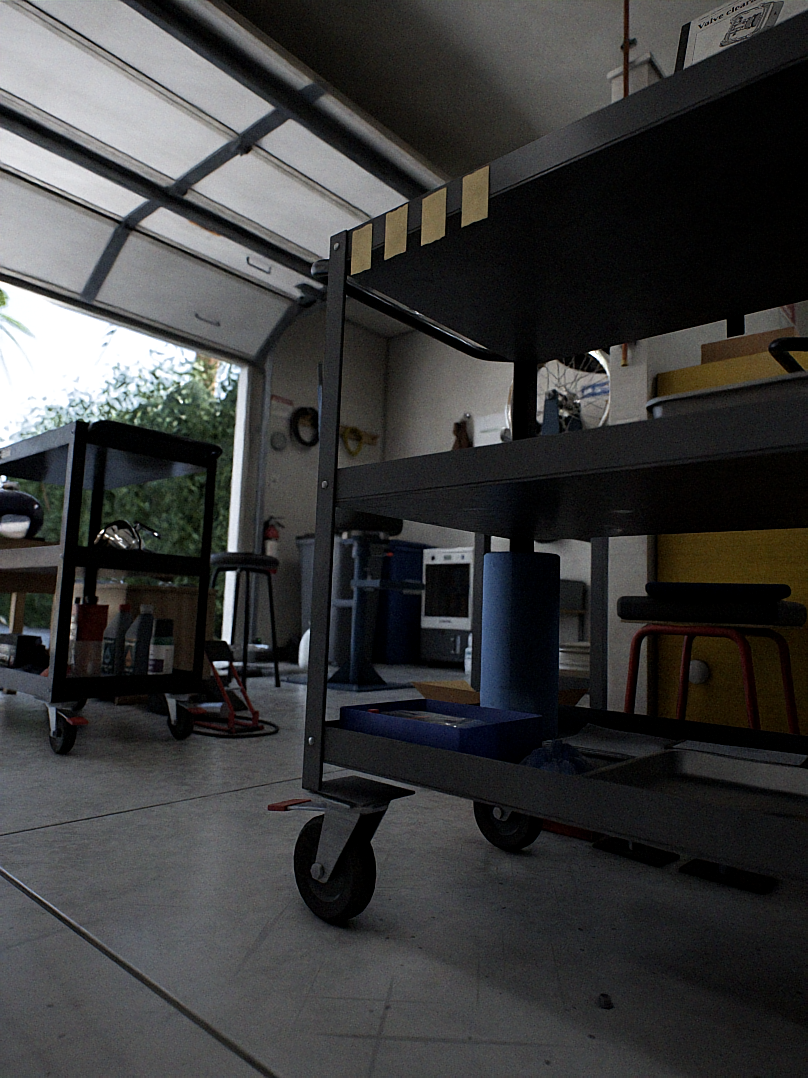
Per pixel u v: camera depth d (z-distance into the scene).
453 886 0.994
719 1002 0.715
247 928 0.840
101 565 1.839
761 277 0.924
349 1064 0.595
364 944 0.810
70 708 1.792
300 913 0.887
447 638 4.841
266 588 5.056
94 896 0.914
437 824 1.284
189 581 7.066
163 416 7.053
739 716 1.852
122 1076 0.569
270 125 3.019
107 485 2.472
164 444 1.988
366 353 5.927
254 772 1.633
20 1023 0.635
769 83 0.594
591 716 1.130
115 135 3.134
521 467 0.709
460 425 5.416
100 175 3.336
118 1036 0.621
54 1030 0.627
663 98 0.647
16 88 2.868
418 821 1.298
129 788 1.451
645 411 2.060
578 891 0.993
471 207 0.788
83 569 1.931
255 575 4.854
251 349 4.914
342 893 0.845
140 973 0.731
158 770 1.617
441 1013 0.676
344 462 5.684
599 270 0.922
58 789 1.423
